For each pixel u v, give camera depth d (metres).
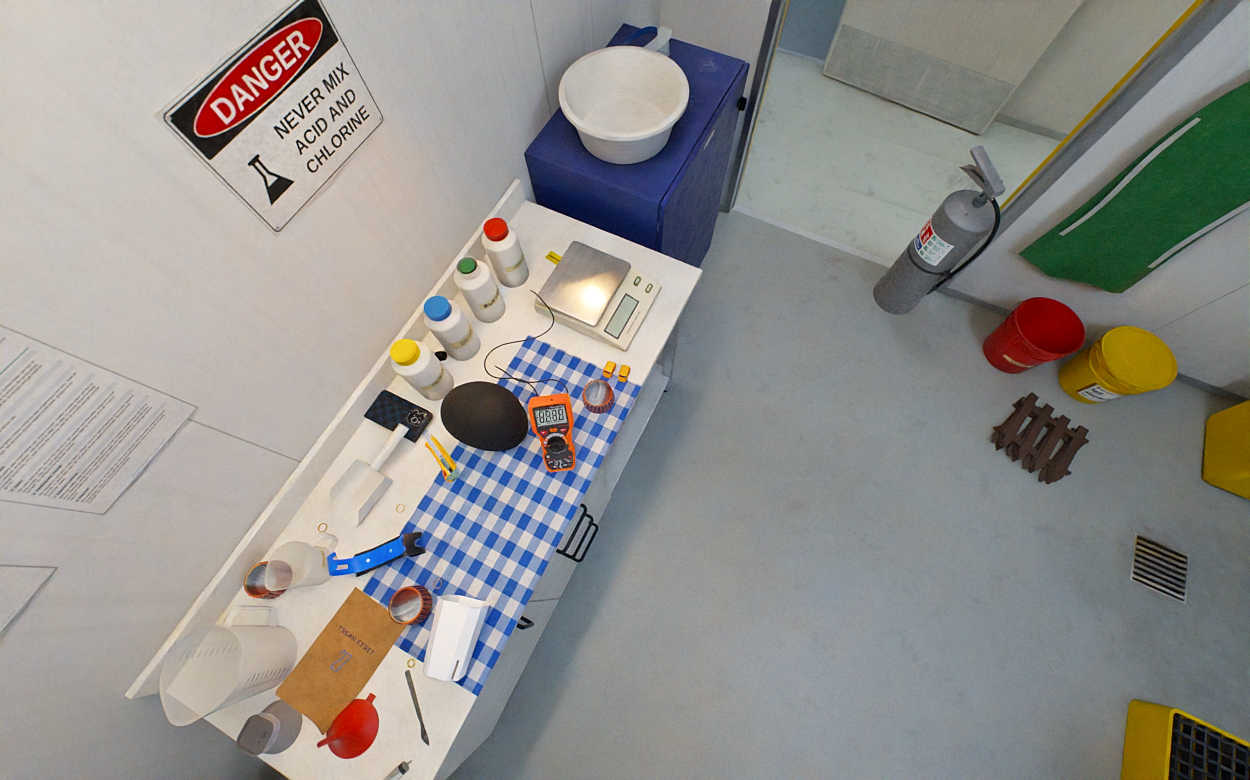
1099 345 2.019
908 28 2.575
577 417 1.267
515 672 1.586
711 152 1.614
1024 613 1.881
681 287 1.411
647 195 1.387
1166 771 1.572
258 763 1.532
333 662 1.064
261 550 1.131
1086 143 1.620
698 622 1.884
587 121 1.489
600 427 1.256
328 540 1.162
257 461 1.042
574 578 1.948
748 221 2.595
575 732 1.756
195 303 0.797
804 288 2.437
